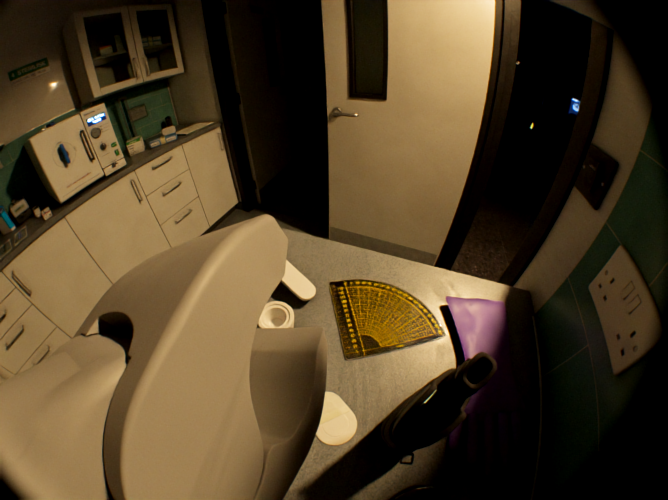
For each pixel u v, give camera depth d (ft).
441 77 2.804
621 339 0.314
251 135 6.564
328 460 0.730
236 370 0.179
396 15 2.512
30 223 2.816
